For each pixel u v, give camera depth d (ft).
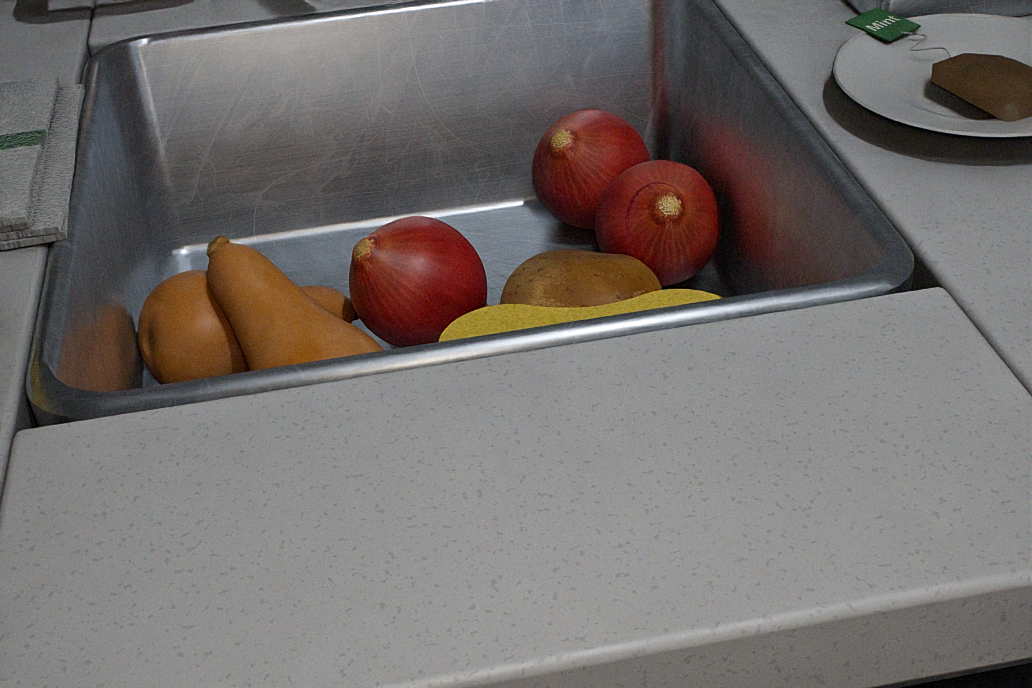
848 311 1.660
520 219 2.758
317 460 1.494
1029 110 1.950
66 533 1.423
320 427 1.540
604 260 2.247
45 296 1.792
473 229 2.738
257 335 2.100
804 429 1.486
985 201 1.849
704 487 1.421
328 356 2.053
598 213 2.445
